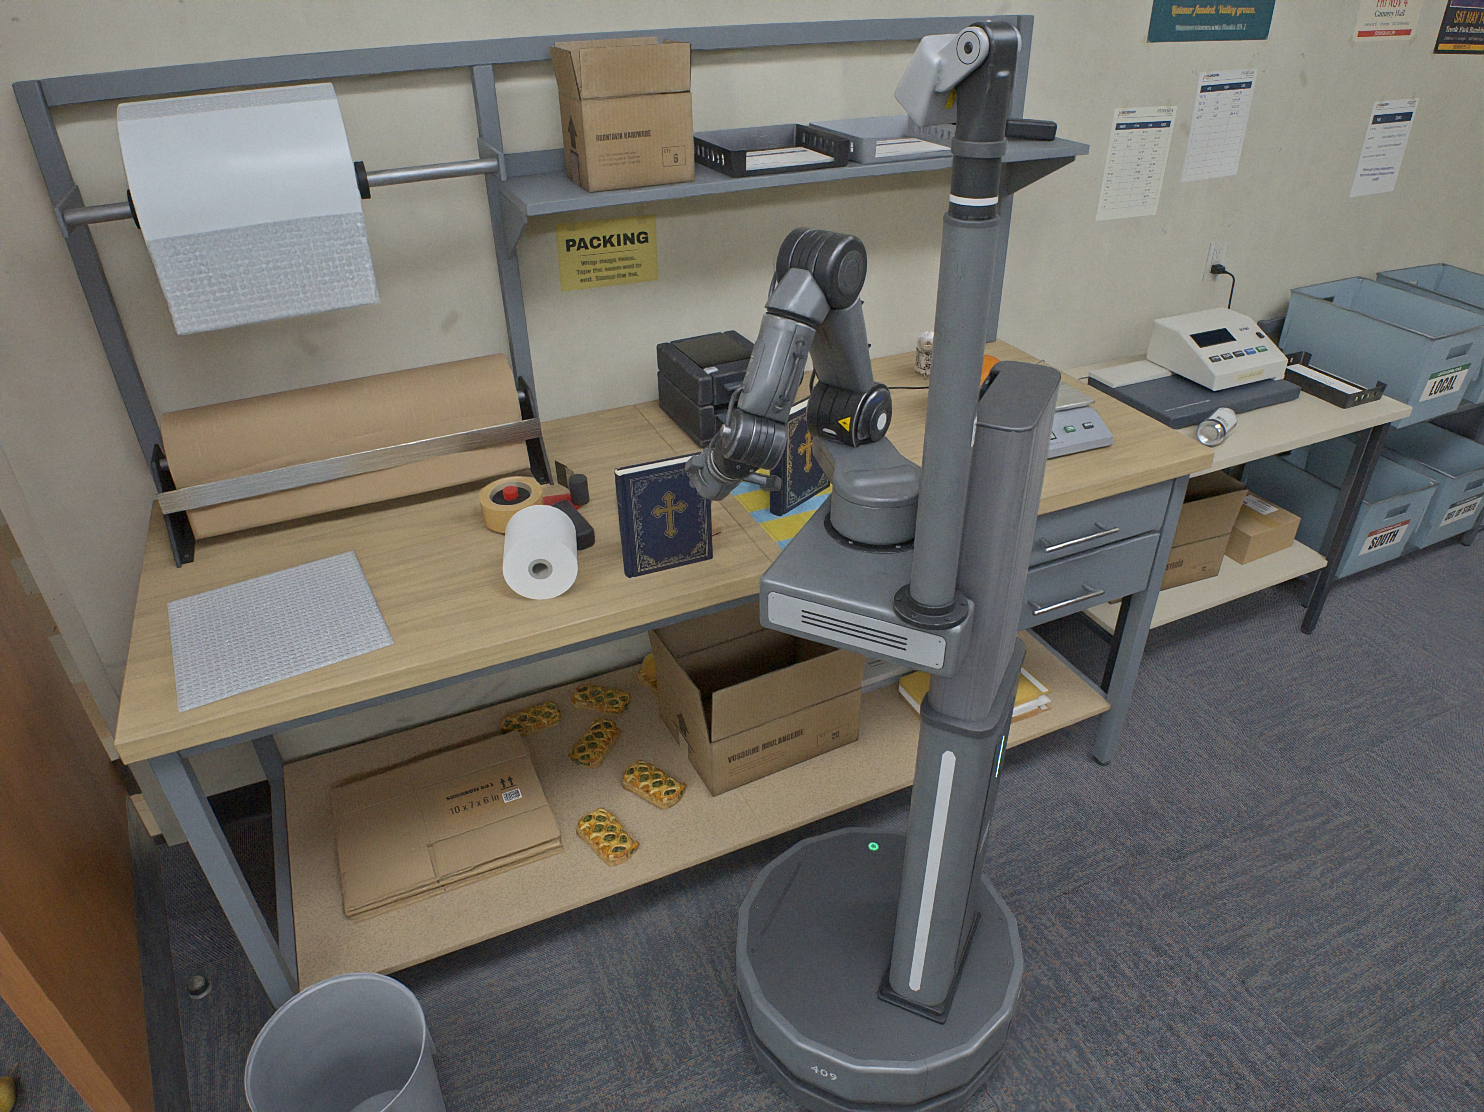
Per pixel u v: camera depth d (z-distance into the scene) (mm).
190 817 1390
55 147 1458
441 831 1950
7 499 1723
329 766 2186
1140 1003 1861
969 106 827
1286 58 2470
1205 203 2604
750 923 1765
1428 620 2892
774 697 2013
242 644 1435
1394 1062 1731
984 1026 1582
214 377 1788
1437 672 2683
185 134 1309
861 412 1293
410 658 1401
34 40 1425
